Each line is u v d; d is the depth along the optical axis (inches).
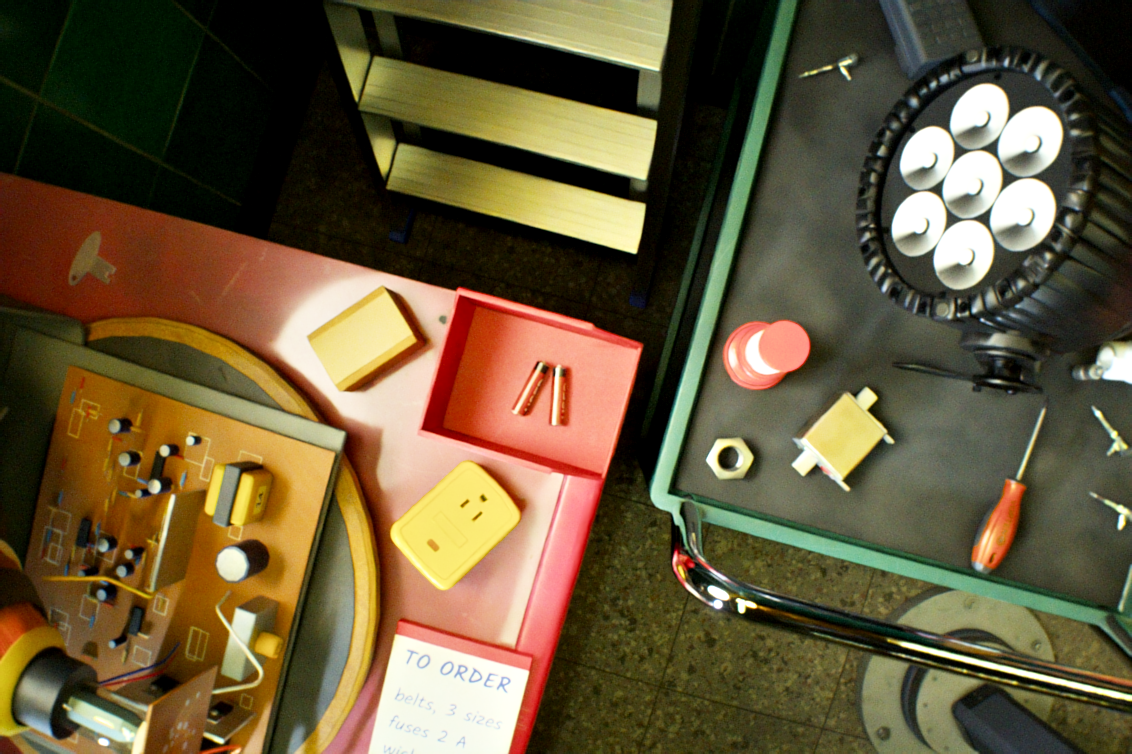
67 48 32.87
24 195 26.21
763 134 24.41
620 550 55.40
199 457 22.86
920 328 24.41
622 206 47.59
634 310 55.89
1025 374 20.50
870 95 24.76
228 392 23.88
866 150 24.72
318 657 23.39
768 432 24.67
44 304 25.98
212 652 22.62
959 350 24.29
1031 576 23.84
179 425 22.94
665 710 54.76
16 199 26.23
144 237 25.75
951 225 18.16
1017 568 23.89
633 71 53.99
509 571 24.45
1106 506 23.71
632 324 55.87
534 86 56.98
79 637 23.01
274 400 23.78
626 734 54.90
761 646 54.42
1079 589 23.69
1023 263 15.80
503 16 31.45
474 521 23.38
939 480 24.20
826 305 24.66
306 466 22.58
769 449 24.65
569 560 24.34
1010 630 51.31
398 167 48.73
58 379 23.83
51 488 23.25
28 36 30.33
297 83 55.56
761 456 24.66
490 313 24.64
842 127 24.80
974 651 18.46
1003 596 23.33
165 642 22.76
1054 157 15.91
